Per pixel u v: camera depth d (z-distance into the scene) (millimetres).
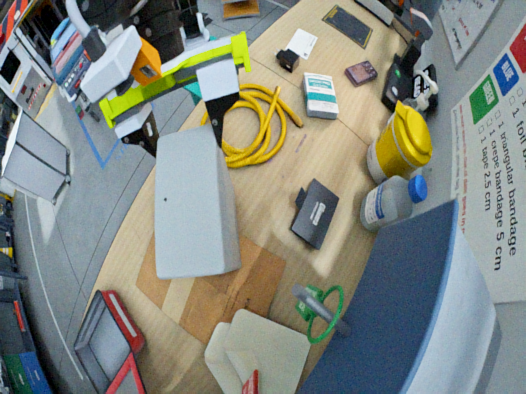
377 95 472
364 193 402
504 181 76
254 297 354
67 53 729
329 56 505
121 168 1373
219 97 174
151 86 143
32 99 1544
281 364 306
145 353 323
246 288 358
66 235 1235
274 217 394
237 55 157
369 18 589
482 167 132
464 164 185
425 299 50
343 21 560
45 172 1011
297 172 415
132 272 368
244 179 413
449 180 228
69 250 1201
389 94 434
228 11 1735
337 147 429
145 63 115
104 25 64
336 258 371
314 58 500
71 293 1104
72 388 821
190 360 325
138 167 1369
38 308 999
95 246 1218
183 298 353
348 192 403
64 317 1033
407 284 67
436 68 368
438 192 258
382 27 579
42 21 1744
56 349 915
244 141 434
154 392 299
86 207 1299
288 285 362
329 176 412
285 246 380
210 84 163
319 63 495
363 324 86
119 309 315
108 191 1329
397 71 454
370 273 108
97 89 78
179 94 1522
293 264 371
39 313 985
